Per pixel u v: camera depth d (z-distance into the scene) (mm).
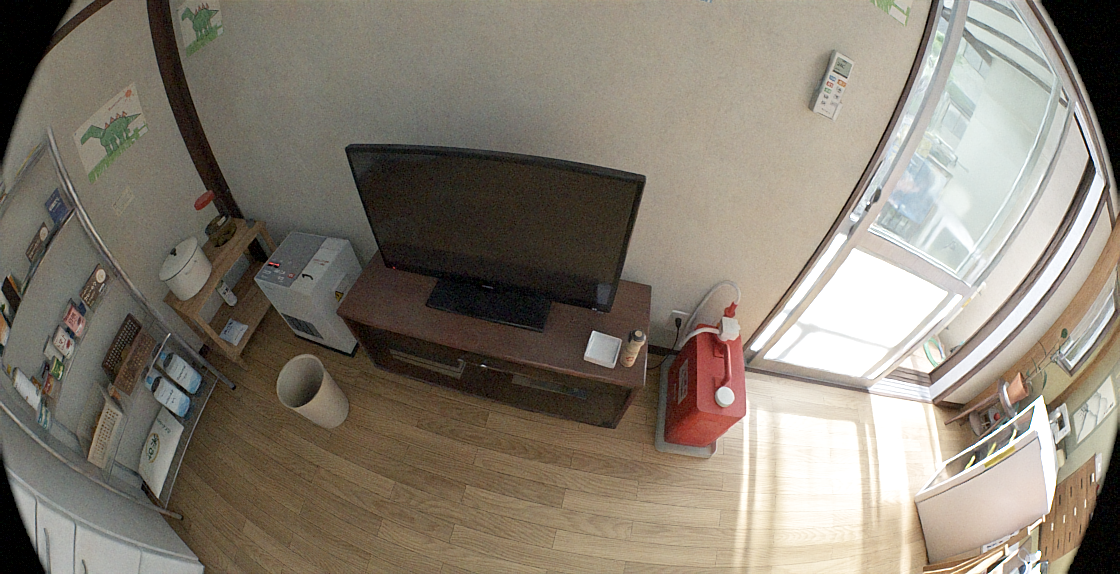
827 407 1384
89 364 510
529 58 706
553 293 1009
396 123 900
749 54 573
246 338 1282
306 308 1177
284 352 1394
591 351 1006
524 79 752
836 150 664
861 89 516
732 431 1320
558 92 765
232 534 842
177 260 892
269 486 1017
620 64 678
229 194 1255
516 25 642
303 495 1030
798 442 1282
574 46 665
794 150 712
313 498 1032
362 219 1254
